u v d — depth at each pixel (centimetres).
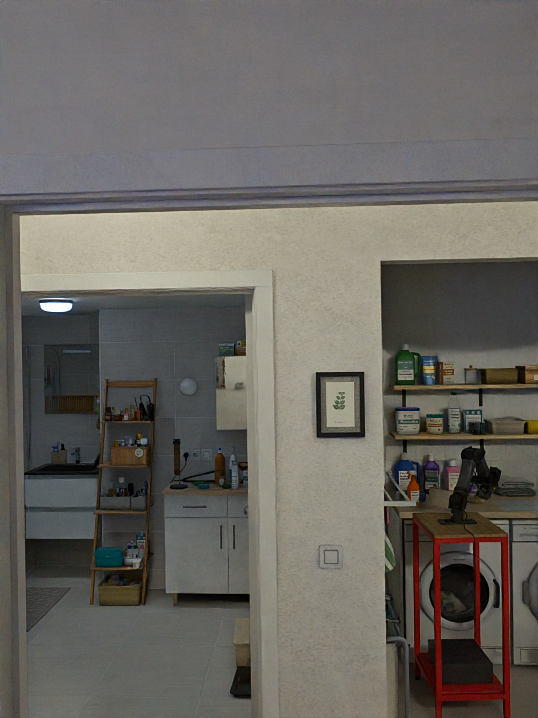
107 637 410.5
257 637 230.3
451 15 93.2
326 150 93.1
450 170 92.1
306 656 224.8
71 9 96.3
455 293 423.2
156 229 227.1
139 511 468.2
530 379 399.9
